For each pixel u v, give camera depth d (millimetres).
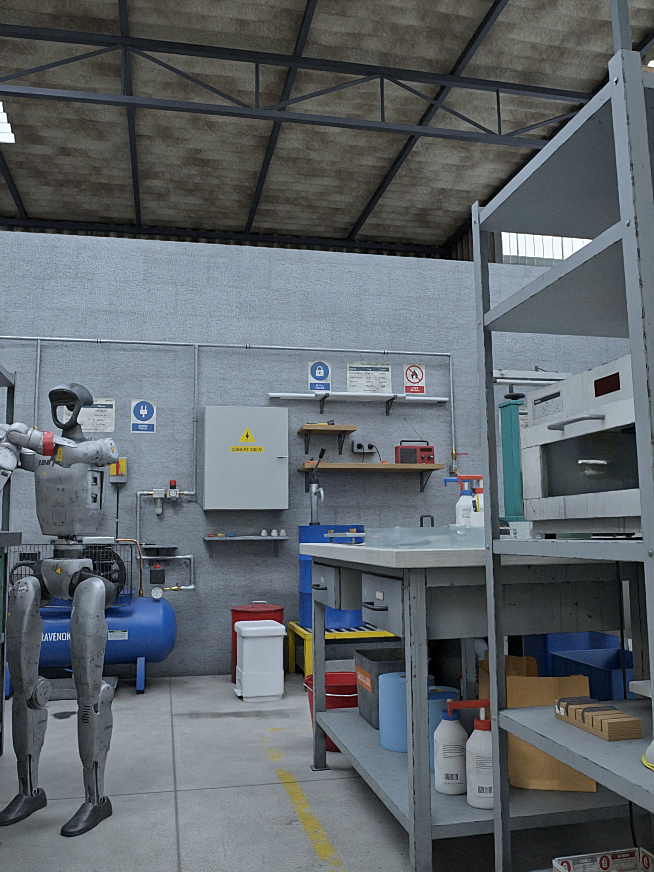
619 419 1283
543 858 1895
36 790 2280
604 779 1183
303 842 2022
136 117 6667
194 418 4577
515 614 1767
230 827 2132
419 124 6713
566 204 1600
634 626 1807
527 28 5534
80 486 2285
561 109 6585
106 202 8332
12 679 2254
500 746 1590
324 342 4879
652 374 1099
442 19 5413
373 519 4792
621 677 2489
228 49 5539
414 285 5064
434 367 5016
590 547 1240
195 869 1860
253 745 2968
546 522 1560
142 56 5419
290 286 4881
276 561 4629
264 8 5298
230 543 4585
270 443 4544
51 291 4559
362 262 5007
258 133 6927
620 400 1311
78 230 8778
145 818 2202
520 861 1881
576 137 1323
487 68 6027
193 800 2353
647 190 1140
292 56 5639
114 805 2309
